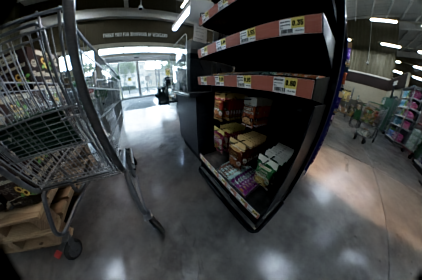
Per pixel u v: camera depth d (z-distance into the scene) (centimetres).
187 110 103.0
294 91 24.7
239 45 34.8
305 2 22.7
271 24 22.6
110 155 30.7
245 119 59.2
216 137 79.5
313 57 38.5
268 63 58.6
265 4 29.7
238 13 38.8
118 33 355.1
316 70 39.5
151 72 547.6
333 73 33.1
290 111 56.1
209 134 103.7
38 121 12.1
